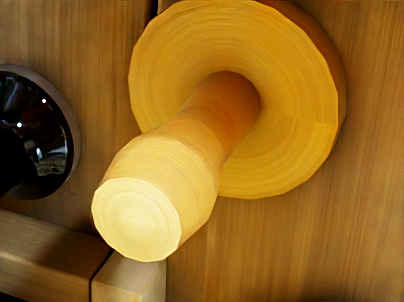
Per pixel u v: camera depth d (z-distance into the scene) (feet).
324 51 1.009
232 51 1.029
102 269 1.209
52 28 1.140
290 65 1.017
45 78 1.178
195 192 0.844
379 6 1.004
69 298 1.210
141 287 1.186
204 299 1.271
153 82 1.078
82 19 1.121
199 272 1.251
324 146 1.051
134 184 0.815
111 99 1.163
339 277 1.187
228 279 1.242
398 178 1.095
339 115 1.033
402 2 0.994
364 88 1.054
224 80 1.021
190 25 1.030
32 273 1.210
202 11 1.017
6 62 1.185
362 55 1.036
